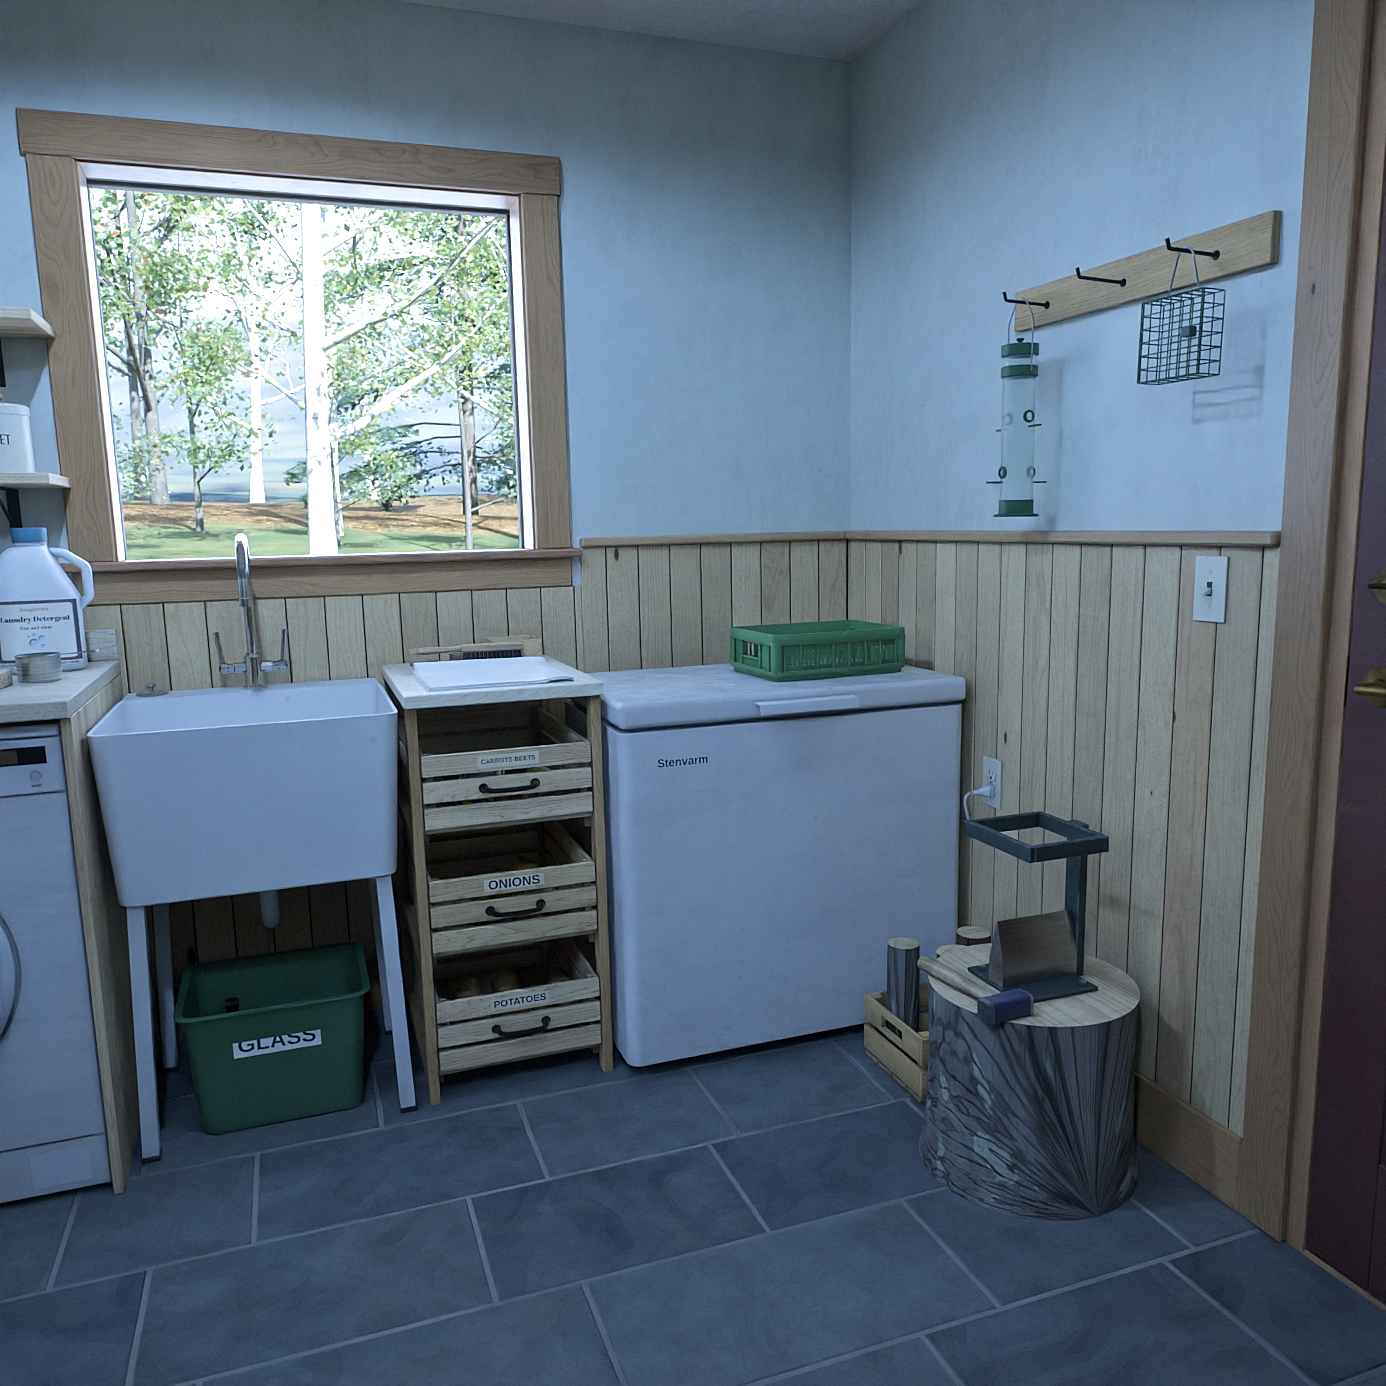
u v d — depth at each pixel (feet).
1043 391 7.574
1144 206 6.583
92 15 7.724
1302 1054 5.973
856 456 10.099
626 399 9.410
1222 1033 6.446
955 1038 6.588
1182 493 6.471
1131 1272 5.941
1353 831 5.580
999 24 7.724
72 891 6.565
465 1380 5.291
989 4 7.811
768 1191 6.727
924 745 8.449
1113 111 6.763
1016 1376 5.242
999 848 6.585
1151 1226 6.321
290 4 8.129
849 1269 6.013
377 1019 9.195
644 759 7.680
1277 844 5.957
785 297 9.767
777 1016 8.346
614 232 9.174
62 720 6.358
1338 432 5.451
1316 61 5.394
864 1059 8.339
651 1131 7.416
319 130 8.314
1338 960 5.718
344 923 9.193
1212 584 6.242
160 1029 8.790
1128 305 6.765
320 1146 7.324
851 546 10.243
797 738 8.066
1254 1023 6.195
